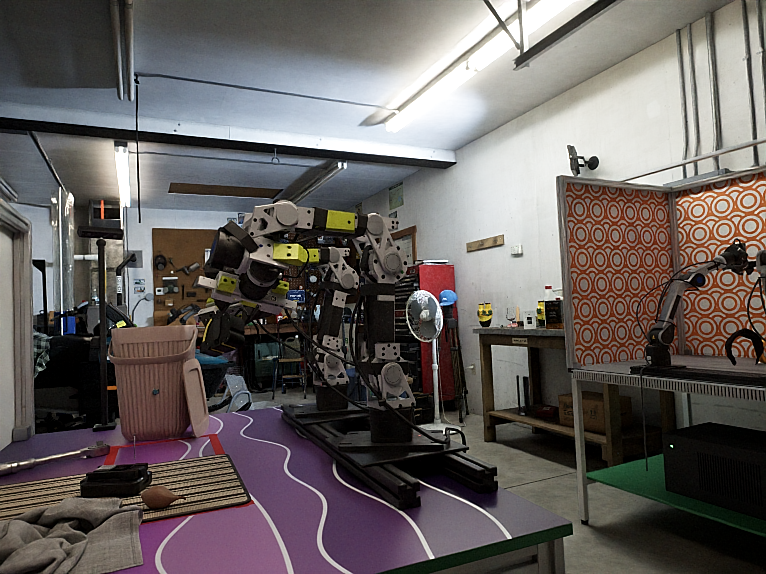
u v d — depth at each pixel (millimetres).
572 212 2633
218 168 5711
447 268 5405
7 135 4457
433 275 5327
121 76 3272
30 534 736
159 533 783
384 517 806
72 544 737
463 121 4602
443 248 5693
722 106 2974
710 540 2278
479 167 5071
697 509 2060
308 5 2774
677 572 2024
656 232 2925
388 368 1040
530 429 4454
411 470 1037
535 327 3616
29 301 1524
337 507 857
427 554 678
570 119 4007
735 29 2902
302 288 8411
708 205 2815
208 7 2753
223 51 3214
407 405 1058
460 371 5164
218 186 6504
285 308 1090
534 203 4386
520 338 3707
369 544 715
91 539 757
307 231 1017
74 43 3047
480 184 5062
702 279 2180
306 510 849
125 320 6665
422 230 6100
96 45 3080
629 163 3539
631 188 2834
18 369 1503
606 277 2718
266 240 963
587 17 2352
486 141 4962
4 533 740
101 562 694
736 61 2901
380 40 3165
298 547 715
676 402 3267
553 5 2693
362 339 7789
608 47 3377
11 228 1454
